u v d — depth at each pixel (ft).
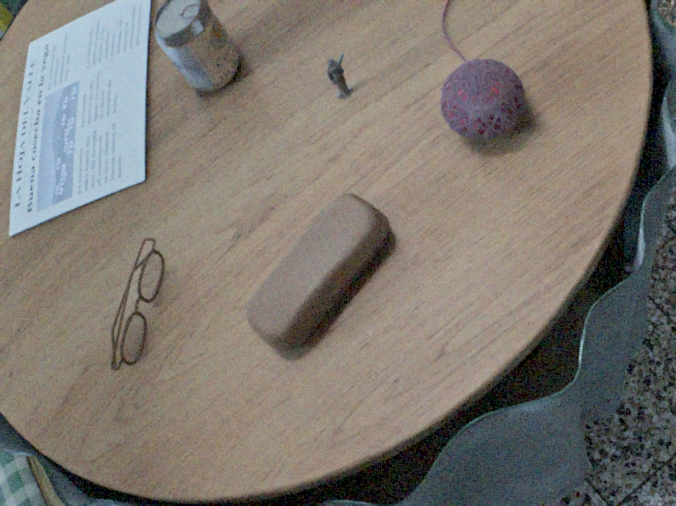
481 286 2.596
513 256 2.624
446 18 2.877
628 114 2.766
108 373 2.508
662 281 5.244
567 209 2.668
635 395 5.046
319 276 2.445
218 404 2.485
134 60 2.836
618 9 2.887
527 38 2.850
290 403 2.489
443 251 2.627
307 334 2.504
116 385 2.497
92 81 2.816
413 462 4.420
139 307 2.572
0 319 2.558
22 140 2.750
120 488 2.406
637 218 4.475
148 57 2.857
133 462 2.428
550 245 2.634
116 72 2.823
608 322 2.953
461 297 2.586
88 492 2.686
